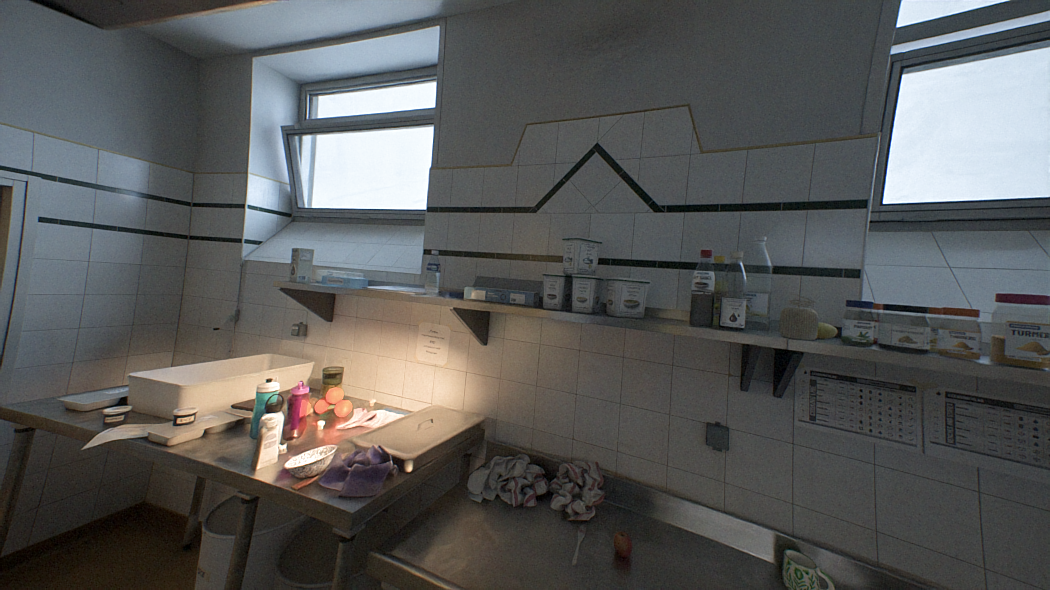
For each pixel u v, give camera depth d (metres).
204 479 2.627
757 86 1.547
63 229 2.524
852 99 1.434
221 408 1.979
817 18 1.491
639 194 1.692
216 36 2.693
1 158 2.361
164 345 2.923
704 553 1.408
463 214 2.061
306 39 2.557
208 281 2.879
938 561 1.304
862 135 1.409
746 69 1.566
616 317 1.396
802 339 1.187
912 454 1.325
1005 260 1.416
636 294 1.419
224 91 2.907
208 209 2.918
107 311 2.685
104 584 2.402
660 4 1.713
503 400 1.907
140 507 2.936
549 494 1.653
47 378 2.530
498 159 1.999
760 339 1.191
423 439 1.597
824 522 1.400
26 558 2.581
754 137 1.539
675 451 1.584
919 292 1.390
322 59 2.679
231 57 2.885
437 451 1.587
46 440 2.560
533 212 1.894
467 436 1.780
